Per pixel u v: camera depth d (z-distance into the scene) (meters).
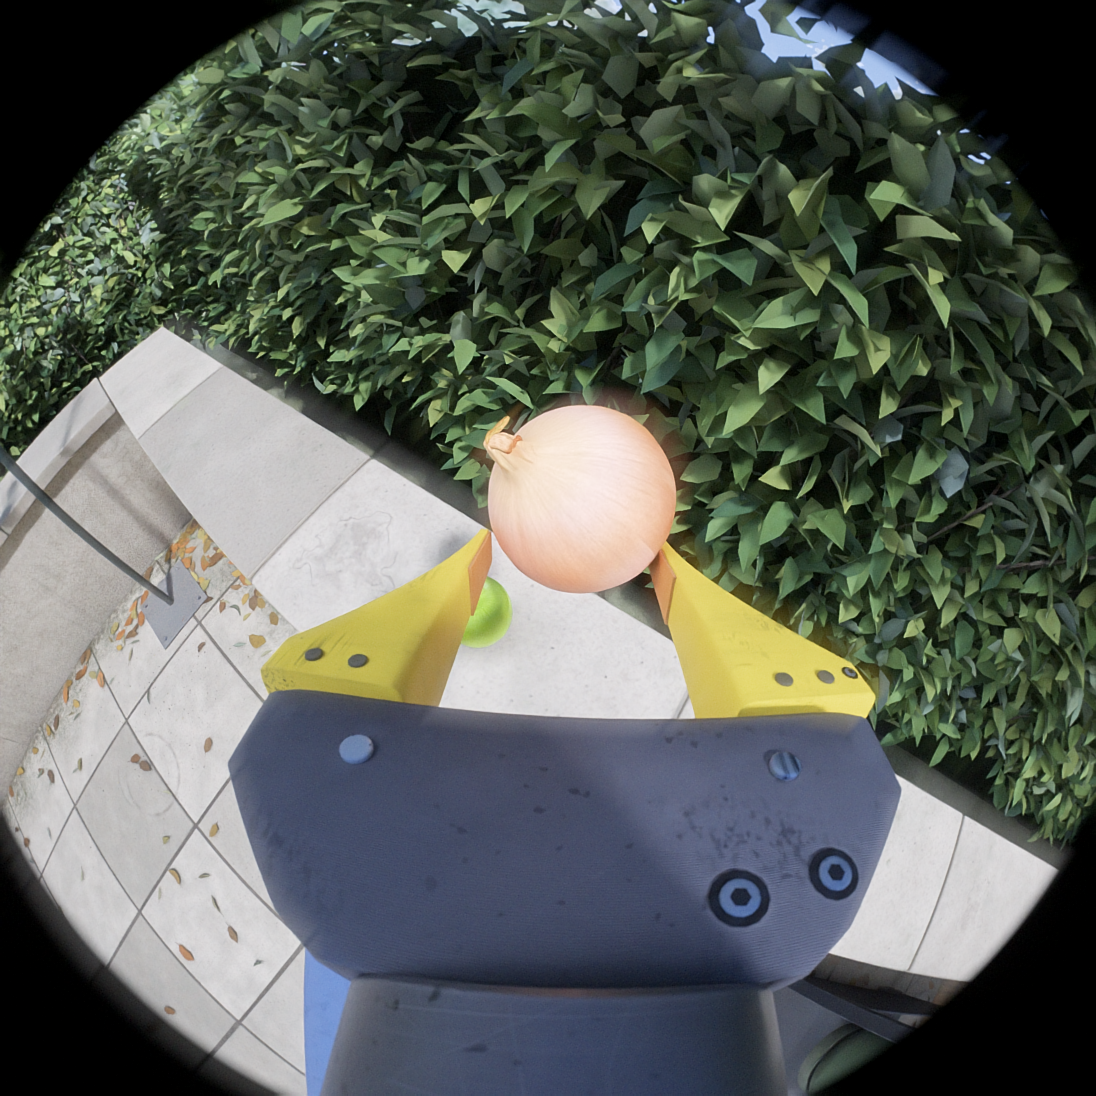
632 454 0.138
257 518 0.543
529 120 0.318
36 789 0.593
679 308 0.506
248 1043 0.414
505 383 0.565
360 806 0.050
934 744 0.789
